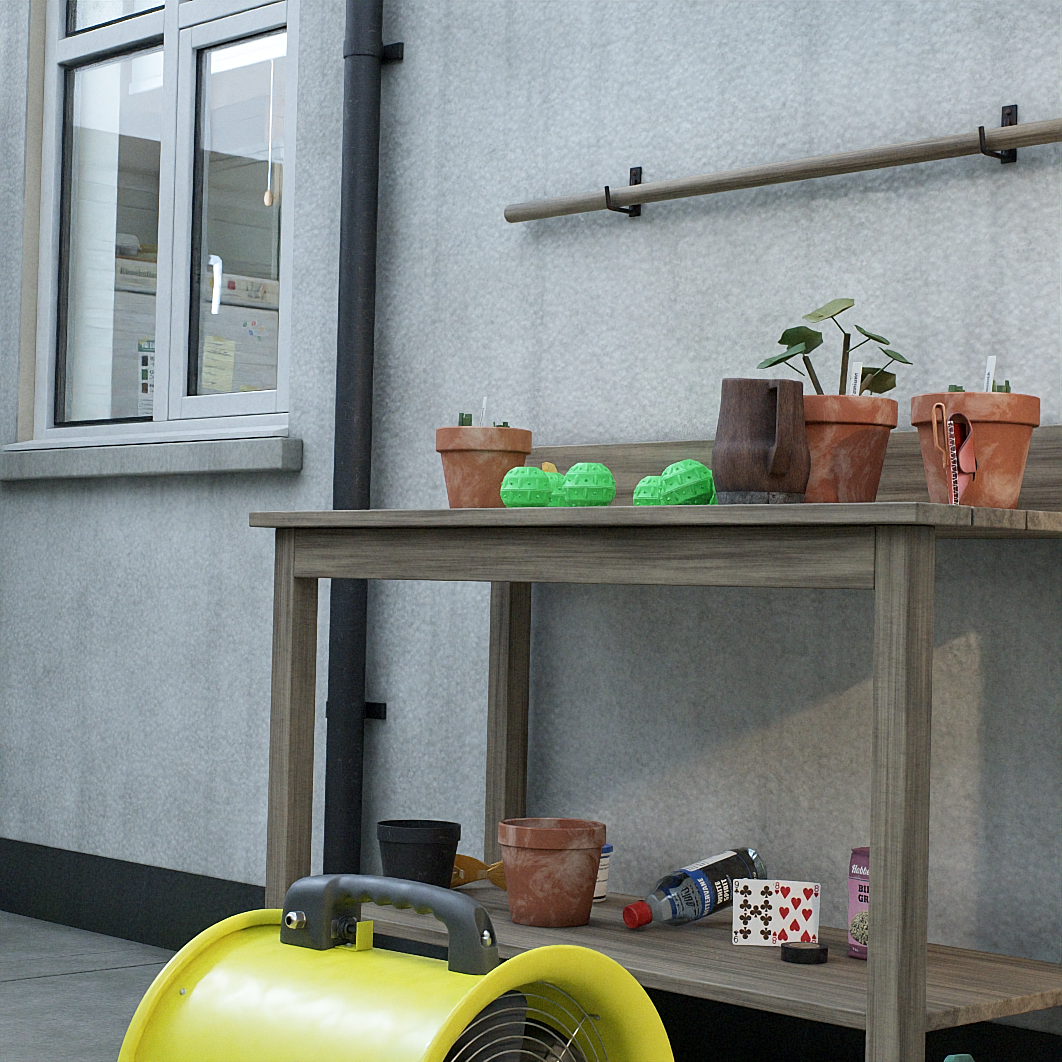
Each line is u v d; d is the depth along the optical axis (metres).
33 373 5.043
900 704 2.565
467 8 3.956
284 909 2.186
